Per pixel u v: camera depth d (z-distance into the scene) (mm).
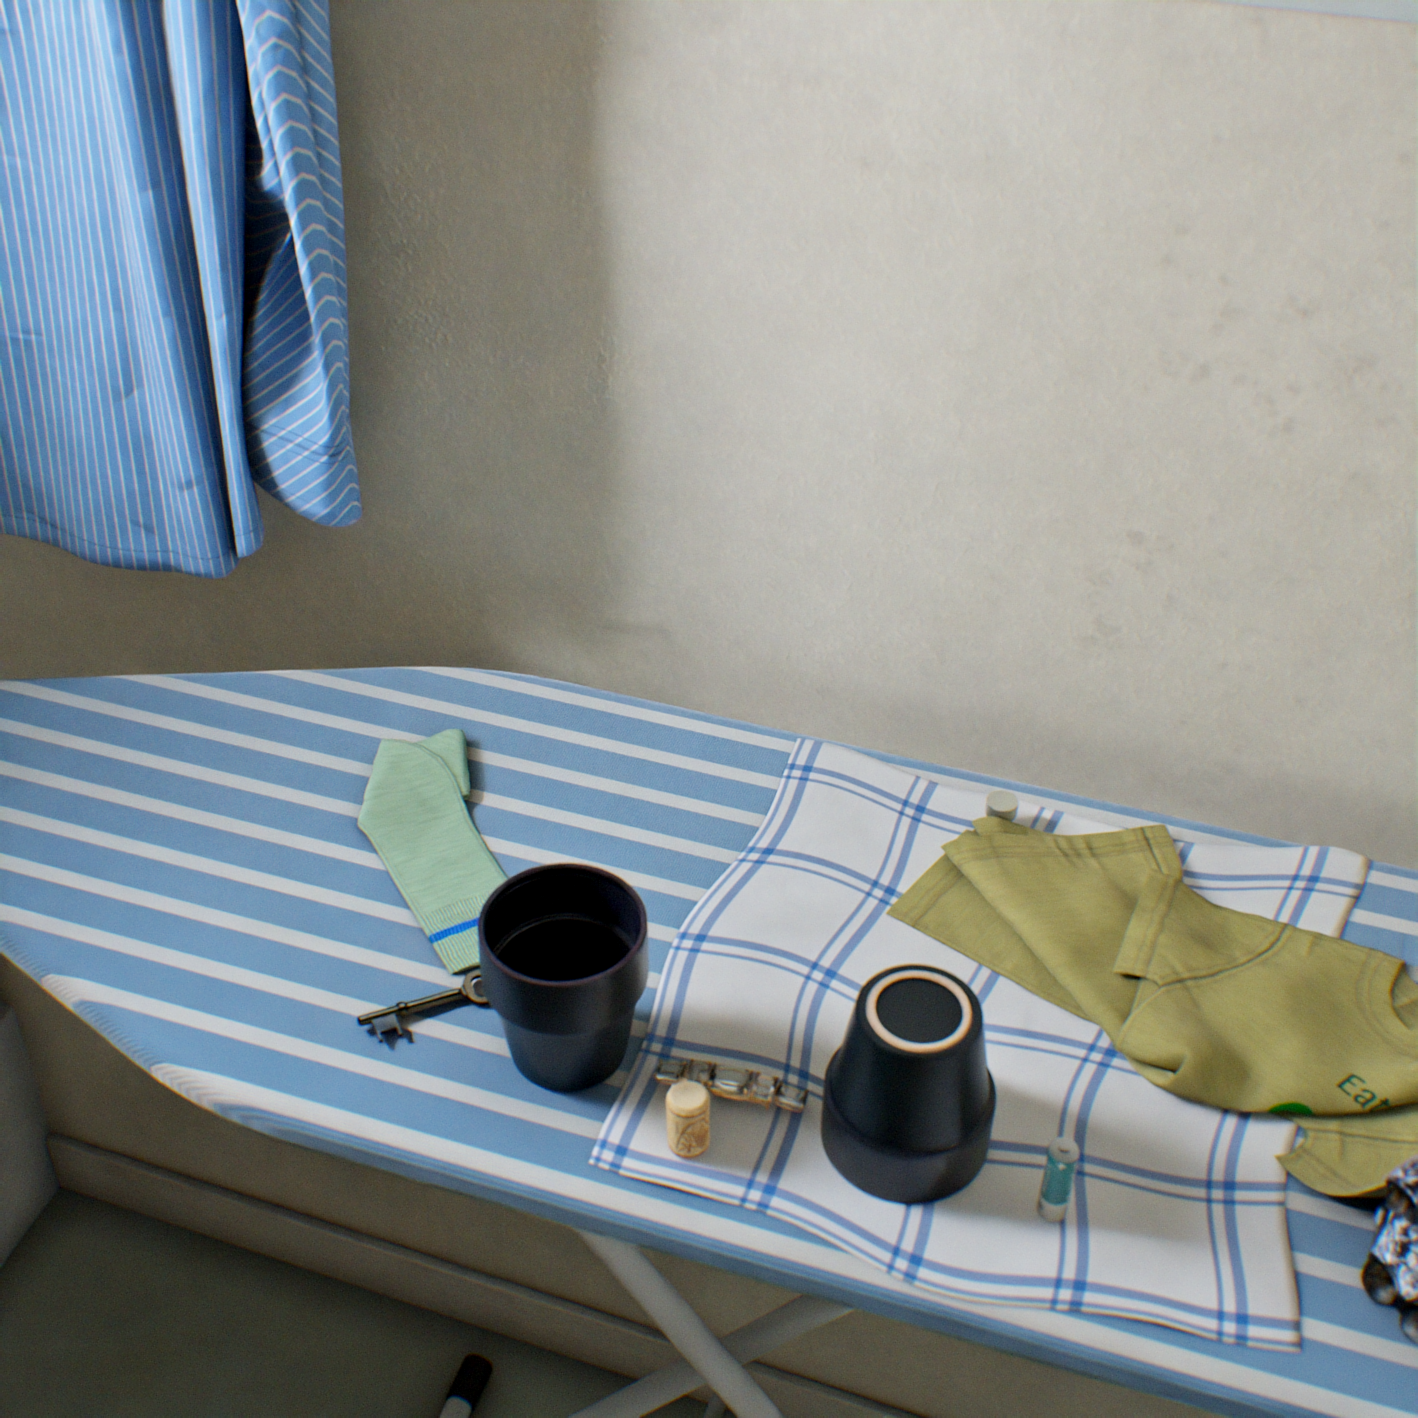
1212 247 1016
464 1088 1024
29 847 1158
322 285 1108
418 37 1101
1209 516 1111
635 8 1046
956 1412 1734
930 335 1102
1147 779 1238
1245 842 1172
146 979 1080
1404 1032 1051
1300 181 980
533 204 1140
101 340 1201
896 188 1056
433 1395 1851
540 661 1358
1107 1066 1038
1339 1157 992
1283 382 1047
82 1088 1916
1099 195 1020
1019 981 1081
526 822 1179
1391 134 951
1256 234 1004
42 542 1461
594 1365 1877
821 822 1180
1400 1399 892
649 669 1328
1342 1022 1054
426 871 1143
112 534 1289
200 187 1089
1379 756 1168
